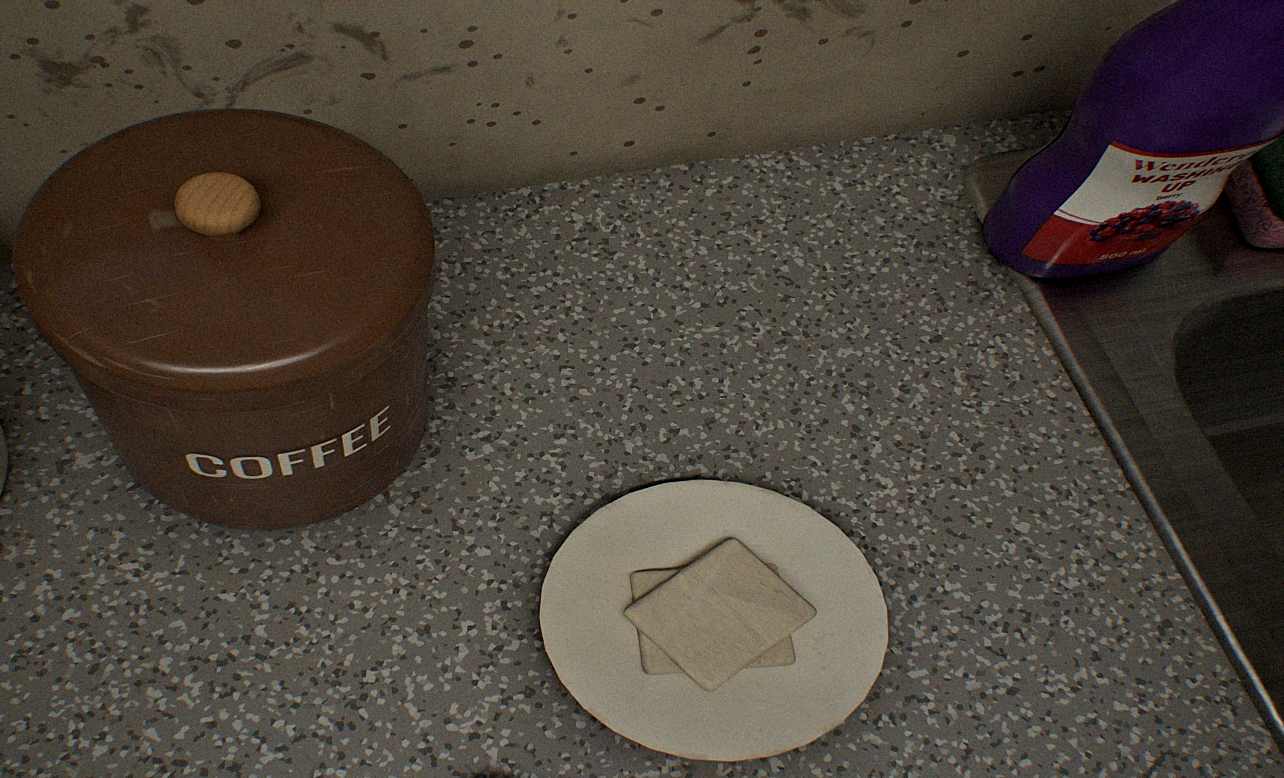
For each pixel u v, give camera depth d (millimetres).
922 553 531
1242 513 551
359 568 506
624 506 514
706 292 580
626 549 513
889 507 540
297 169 417
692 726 480
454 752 477
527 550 516
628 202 599
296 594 499
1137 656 519
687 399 554
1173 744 504
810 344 573
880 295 588
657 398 553
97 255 396
